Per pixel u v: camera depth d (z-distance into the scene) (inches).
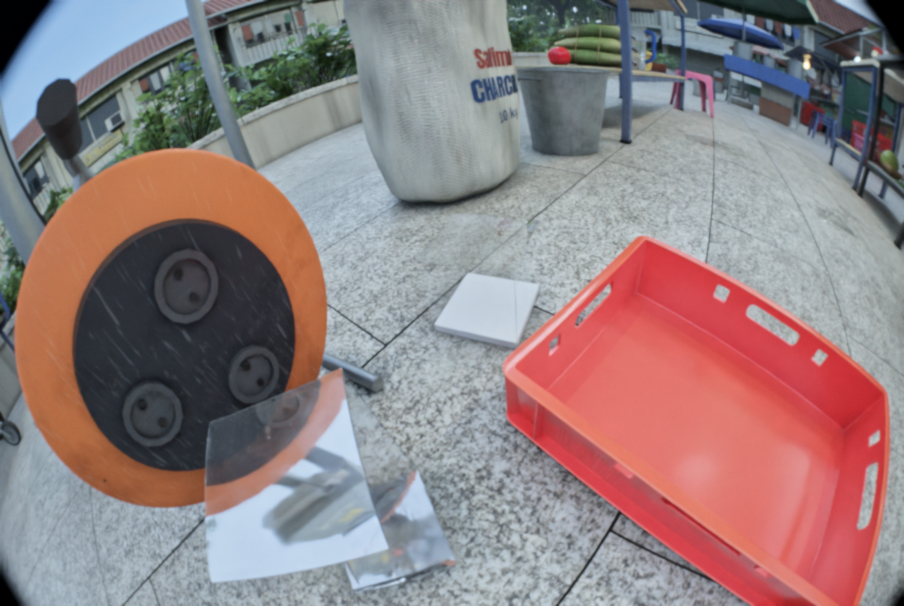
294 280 9.05
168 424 5.45
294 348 9.12
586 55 32.02
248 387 7.71
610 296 12.03
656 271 12.79
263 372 8.12
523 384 8.55
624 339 12.59
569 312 10.11
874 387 4.49
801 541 4.54
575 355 12.10
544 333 9.67
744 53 69.03
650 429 9.65
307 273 9.44
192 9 9.82
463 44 15.48
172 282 5.18
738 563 4.61
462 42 15.37
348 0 12.21
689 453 8.61
